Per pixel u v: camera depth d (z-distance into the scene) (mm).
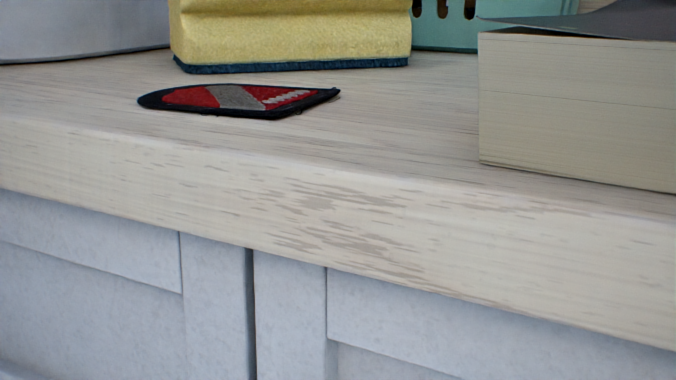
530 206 180
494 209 185
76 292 324
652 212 170
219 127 259
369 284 230
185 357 296
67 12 427
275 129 256
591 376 199
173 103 293
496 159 208
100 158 258
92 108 293
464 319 216
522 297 186
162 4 490
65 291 328
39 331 346
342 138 243
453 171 204
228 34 385
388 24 416
